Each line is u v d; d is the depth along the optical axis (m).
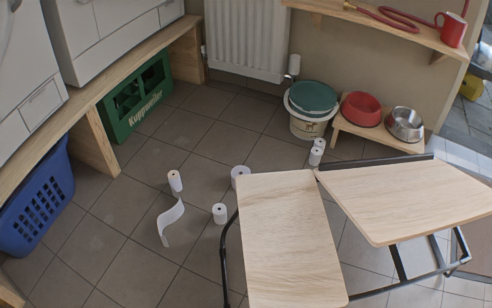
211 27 1.134
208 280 0.791
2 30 0.440
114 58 0.907
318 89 1.118
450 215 0.466
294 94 1.090
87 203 0.948
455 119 1.307
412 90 1.046
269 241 0.615
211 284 0.783
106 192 0.984
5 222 0.636
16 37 0.519
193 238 0.881
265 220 0.650
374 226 0.472
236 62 1.214
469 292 0.705
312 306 0.516
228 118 1.252
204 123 1.230
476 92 1.363
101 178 1.026
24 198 0.703
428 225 0.448
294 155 1.116
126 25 0.898
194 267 0.817
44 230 0.838
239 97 1.351
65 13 0.641
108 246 0.844
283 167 1.076
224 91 1.382
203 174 1.050
